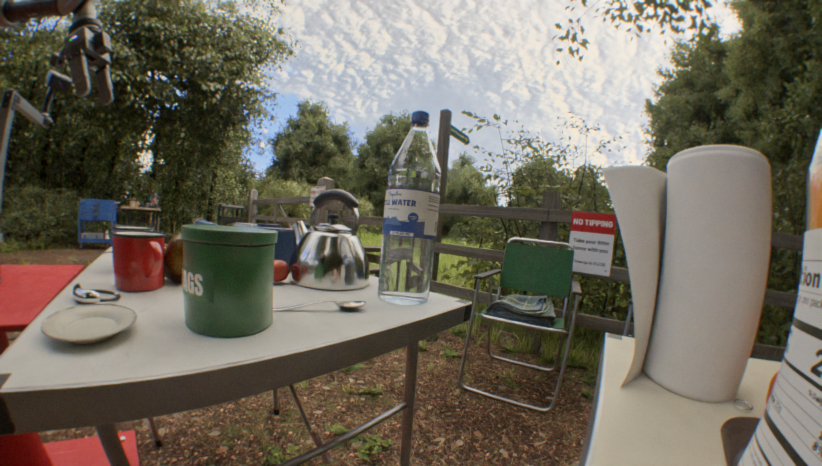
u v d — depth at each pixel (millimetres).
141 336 175
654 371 188
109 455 118
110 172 4552
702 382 141
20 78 1555
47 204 2448
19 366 64
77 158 3508
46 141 2786
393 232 413
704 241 154
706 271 151
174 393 142
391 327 322
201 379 159
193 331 215
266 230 276
